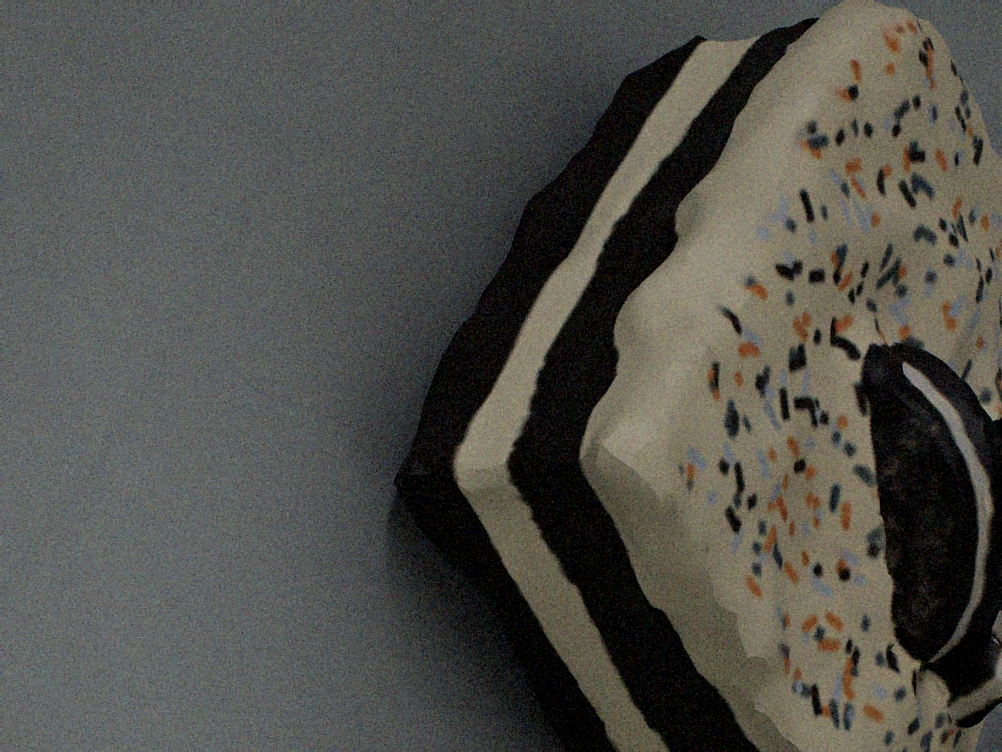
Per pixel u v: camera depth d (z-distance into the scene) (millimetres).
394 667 296
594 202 303
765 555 282
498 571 290
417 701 299
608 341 281
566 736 313
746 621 280
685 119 307
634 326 277
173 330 269
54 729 257
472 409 287
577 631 293
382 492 294
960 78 309
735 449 276
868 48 296
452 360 295
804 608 289
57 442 257
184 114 269
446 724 304
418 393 298
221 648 275
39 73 254
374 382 293
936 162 305
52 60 255
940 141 305
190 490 271
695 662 288
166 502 268
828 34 296
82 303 259
